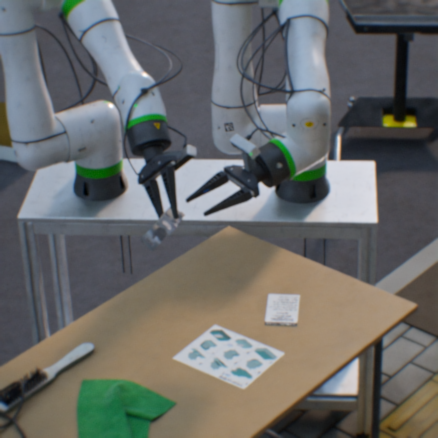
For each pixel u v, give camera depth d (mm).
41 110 3405
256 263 3288
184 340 3011
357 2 4868
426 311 4373
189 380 2880
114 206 3573
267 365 2916
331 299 3137
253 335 3019
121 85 3138
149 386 2866
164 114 3138
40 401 2833
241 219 3489
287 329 3035
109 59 3301
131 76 3131
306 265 3272
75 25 3344
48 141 3439
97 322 3086
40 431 2745
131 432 2715
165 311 3116
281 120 3464
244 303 3134
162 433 2726
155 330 3049
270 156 3097
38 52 3460
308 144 3102
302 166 3132
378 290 3164
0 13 3303
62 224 3541
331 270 3248
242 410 2783
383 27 4603
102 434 2725
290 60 3138
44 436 2730
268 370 2902
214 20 3364
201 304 3137
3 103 5397
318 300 3135
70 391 2860
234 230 3431
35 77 3384
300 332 3023
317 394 3780
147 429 2735
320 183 3551
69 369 2929
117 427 2730
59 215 3540
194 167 3754
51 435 2732
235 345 2986
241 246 3361
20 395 2825
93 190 3594
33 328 3722
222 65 3405
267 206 3545
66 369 2930
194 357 2951
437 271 4583
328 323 3051
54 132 3452
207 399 2819
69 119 3484
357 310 3093
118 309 3130
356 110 5448
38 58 3396
